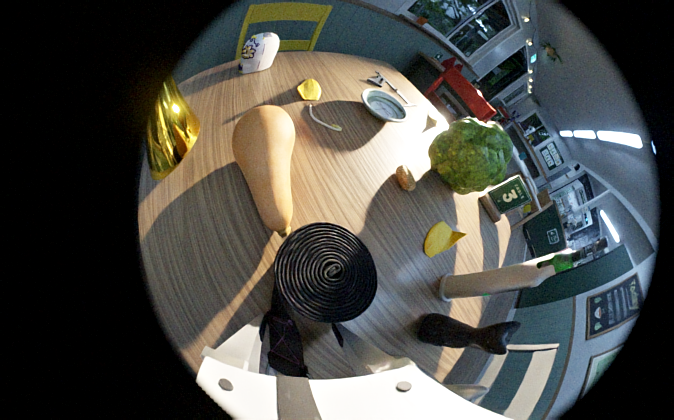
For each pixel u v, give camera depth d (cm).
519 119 508.3
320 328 12.2
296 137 17.9
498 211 37.4
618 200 101.4
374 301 16.2
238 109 13.4
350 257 13.0
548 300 137.8
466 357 103.3
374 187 21.9
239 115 13.5
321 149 19.4
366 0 42.6
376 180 22.5
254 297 9.9
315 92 21.7
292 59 22.1
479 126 22.1
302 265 11.4
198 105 8.5
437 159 26.6
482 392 5.9
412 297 18.8
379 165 23.8
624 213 91.0
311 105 20.9
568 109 200.4
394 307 17.1
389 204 22.2
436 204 27.6
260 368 6.6
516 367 81.2
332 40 66.1
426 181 28.4
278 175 11.6
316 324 12.2
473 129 22.1
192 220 7.7
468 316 22.6
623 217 96.6
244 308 8.8
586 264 119.9
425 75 152.7
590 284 91.8
